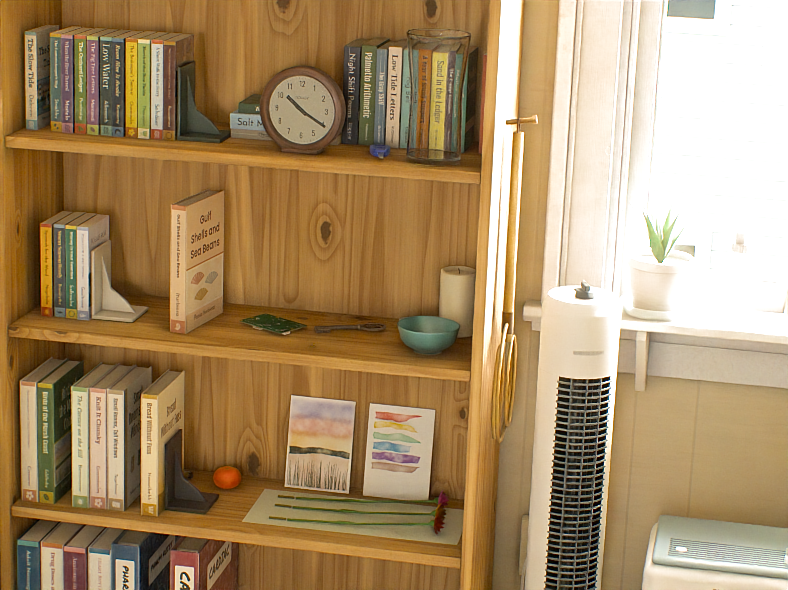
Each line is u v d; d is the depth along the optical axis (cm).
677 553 318.4
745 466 346.7
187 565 340.8
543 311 318.8
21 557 347.1
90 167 354.5
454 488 356.0
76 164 354.9
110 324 338.6
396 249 346.3
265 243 351.2
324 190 346.2
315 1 337.6
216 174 349.7
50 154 348.4
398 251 346.3
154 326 338.5
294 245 350.2
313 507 349.2
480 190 310.8
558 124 334.2
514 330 349.1
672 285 328.8
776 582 312.9
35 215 343.8
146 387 350.5
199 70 345.3
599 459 330.9
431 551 331.3
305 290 352.0
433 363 323.2
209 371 360.1
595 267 341.0
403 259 346.5
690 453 348.2
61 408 345.0
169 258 355.9
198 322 339.2
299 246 350.0
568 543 329.1
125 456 341.9
